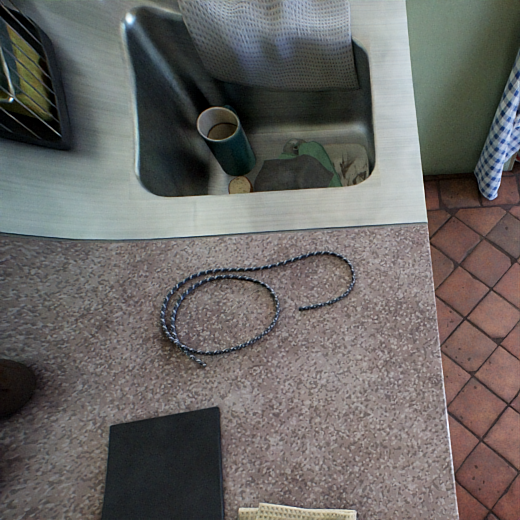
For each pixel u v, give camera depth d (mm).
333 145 839
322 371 540
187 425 512
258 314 564
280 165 844
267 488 497
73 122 648
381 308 567
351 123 872
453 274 1556
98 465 505
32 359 544
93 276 579
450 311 1510
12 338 552
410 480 500
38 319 560
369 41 713
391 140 653
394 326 559
